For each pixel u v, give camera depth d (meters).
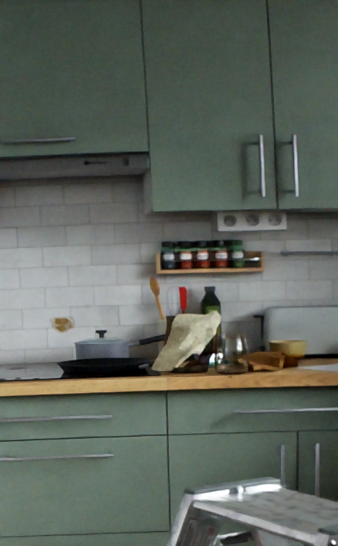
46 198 3.276
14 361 3.431
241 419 2.892
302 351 3.061
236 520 1.932
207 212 3.202
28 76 2.852
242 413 2.845
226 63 2.825
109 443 2.922
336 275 3.318
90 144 2.905
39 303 3.374
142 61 2.831
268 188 2.925
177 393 2.877
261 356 2.968
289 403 2.875
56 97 2.868
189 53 2.820
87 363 3.166
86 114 2.880
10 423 2.914
